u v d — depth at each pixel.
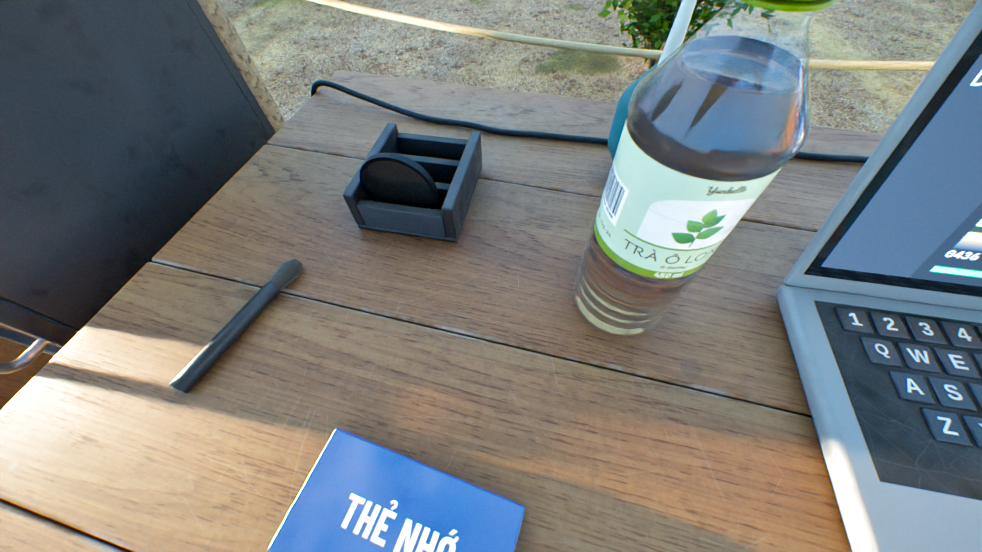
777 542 0.191
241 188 0.360
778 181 0.348
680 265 0.183
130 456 0.222
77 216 0.355
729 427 0.224
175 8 0.401
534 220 0.327
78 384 0.249
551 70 2.027
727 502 0.202
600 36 2.253
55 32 0.316
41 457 0.223
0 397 0.717
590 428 0.225
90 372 0.254
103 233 0.378
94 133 0.355
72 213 0.351
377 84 0.469
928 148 0.195
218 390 0.244
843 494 0.193
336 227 0.327
